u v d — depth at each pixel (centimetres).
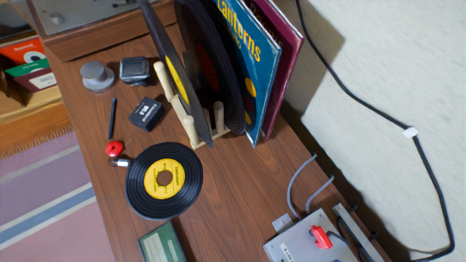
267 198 54.2
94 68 63.6
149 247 49.0
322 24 45.6
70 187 125.0
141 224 52.1
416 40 33.1
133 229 51.8
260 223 52.1
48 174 127.9
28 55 133.2
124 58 64.9
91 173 56.7
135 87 66.6
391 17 34.5
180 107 62.9
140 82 64.0
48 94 137.8
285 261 43.8
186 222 52.2
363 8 37.4
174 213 52.8
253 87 40.6
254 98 42.5
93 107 64.0
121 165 56.2
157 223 52.2
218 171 56.8
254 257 49.5
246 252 49.9
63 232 116.7
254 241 50.7
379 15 35.8
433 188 41.2
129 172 56.5
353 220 51.5
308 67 54.6
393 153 44.6
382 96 41.1
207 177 56.2
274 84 40.8
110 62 70.1
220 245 50.4
